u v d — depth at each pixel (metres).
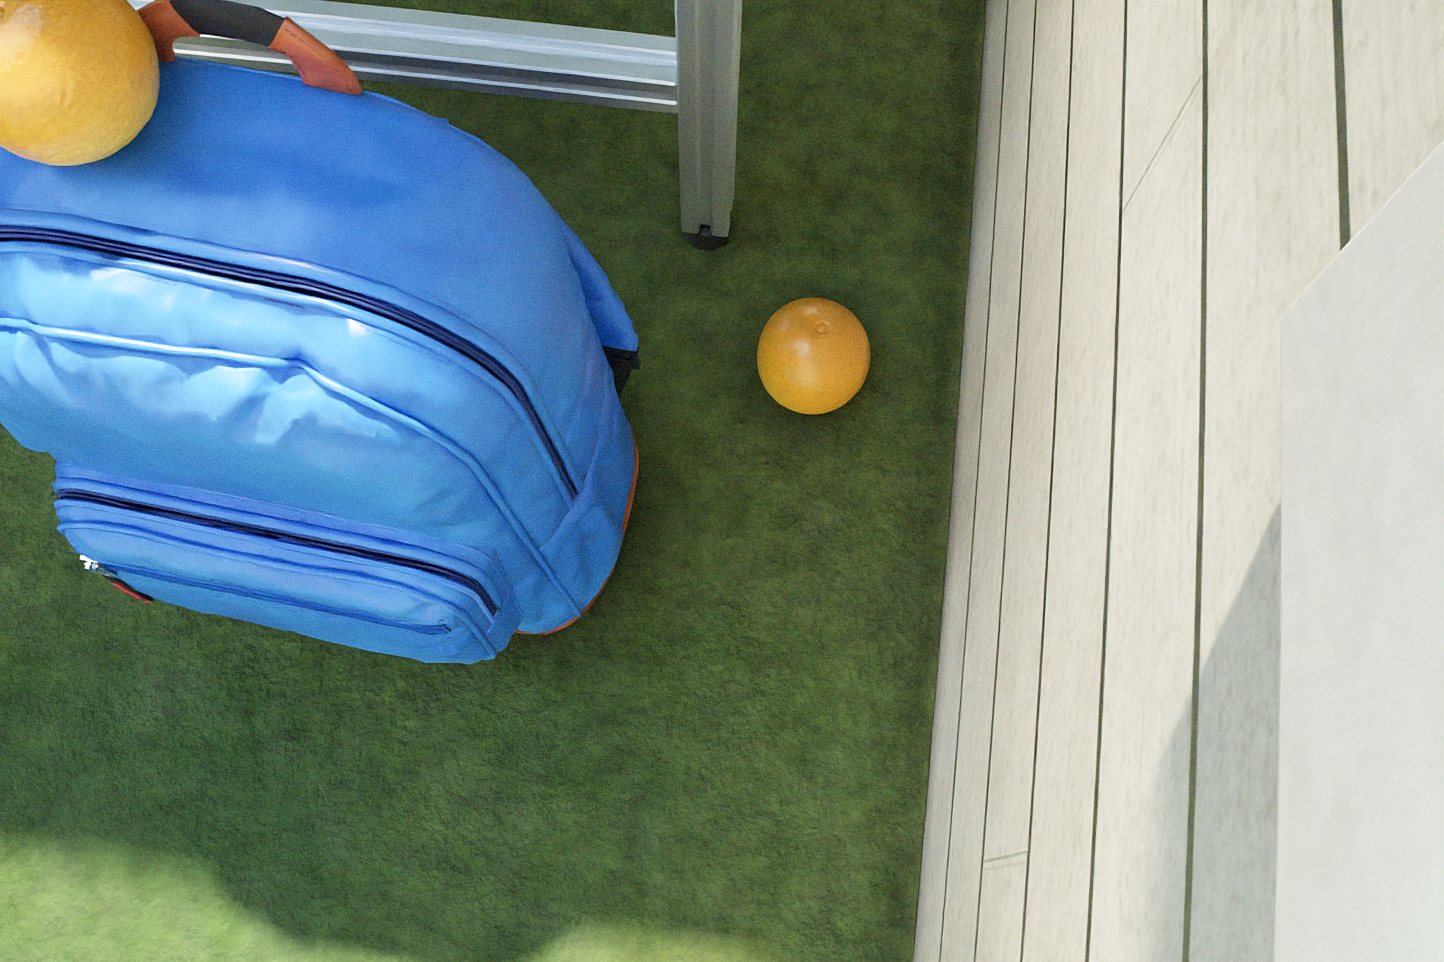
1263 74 0.429
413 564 0.745
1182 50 0.527
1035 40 0.875
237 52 0.897
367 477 0.633
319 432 0.611
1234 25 0.464
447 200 0.616
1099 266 0.628
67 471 0.757
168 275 0.591
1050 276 0.741
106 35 0.544
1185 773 0.426
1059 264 0.720
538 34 0.878
